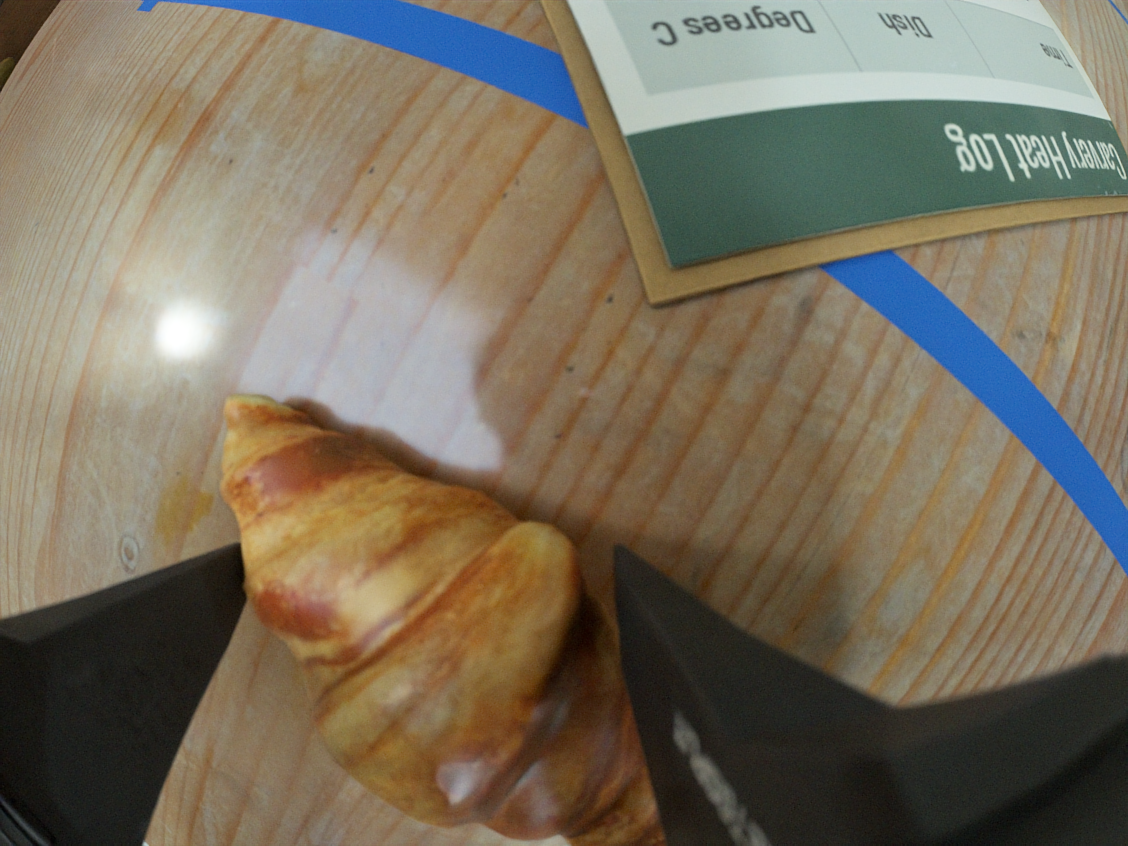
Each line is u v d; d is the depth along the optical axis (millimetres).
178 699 69
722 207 101
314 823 116
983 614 105
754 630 108
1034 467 103
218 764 117
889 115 98
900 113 97
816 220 100
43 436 117
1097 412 101
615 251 107
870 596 107
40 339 116
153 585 68
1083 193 94
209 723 116
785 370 106
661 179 101
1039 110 94
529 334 108
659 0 99
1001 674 105
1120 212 95
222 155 111
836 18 97
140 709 59
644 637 67
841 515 106
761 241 100
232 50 110
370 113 109
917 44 96
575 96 106
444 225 109
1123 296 99
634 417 108
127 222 113
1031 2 90
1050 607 104
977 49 94
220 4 110
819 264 103
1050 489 103
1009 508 104
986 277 103
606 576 109
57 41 115
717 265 103
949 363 104
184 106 111
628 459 108
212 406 113
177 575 74
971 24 94
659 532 108
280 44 109
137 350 114
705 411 107
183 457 114
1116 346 100
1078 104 92
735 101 100
